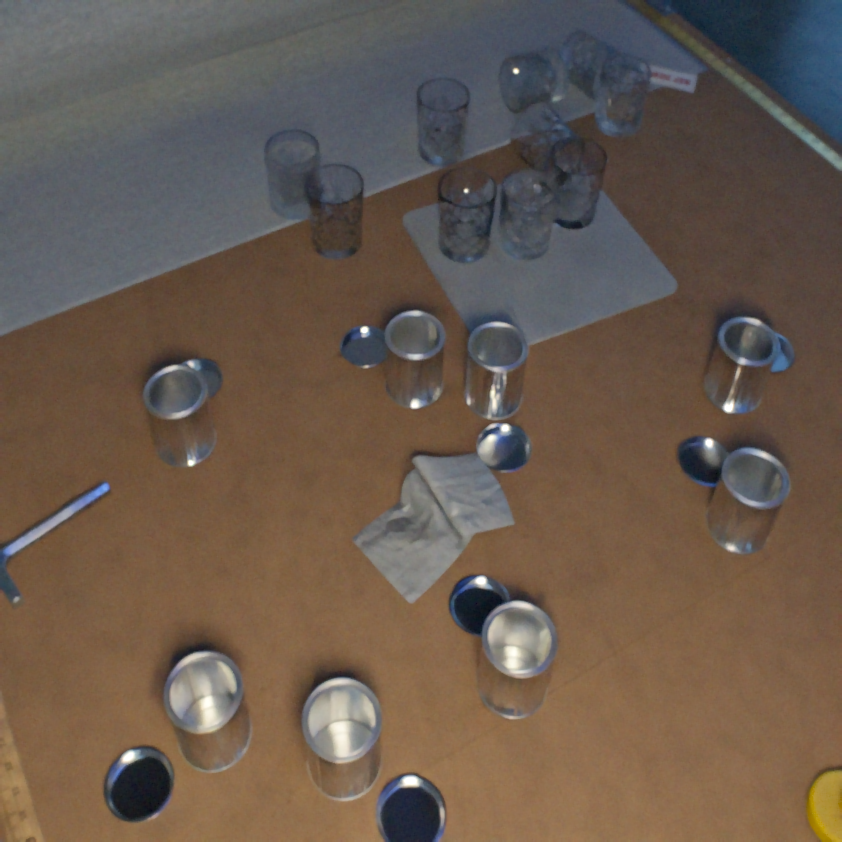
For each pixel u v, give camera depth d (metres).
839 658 1.050
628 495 1.177
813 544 1.138
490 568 1.113
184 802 0.948
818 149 1.604
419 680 1.029
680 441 1.228
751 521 1.087
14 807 0.937
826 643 1.061
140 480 1.179
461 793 0.958
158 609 1.075
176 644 1.050
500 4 1.834
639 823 0.943
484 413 1.240
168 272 1.399
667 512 1.163
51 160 1.542
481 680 1.003
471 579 1.095
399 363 1.207
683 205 1.508
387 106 1.652
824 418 1.254
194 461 1.191
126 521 1.143
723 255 1.440
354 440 1.221
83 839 0.925
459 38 1.784
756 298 1.386
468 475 1.164
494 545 1.131
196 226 1.459
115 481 1.177
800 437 1.235
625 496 1.176
